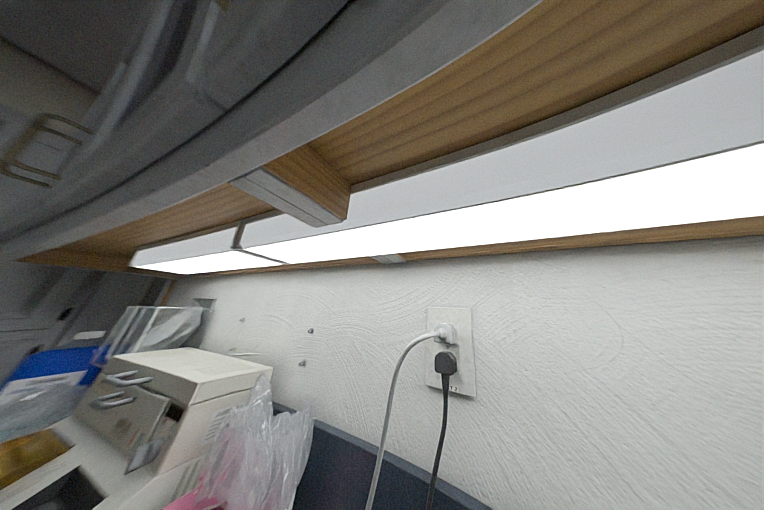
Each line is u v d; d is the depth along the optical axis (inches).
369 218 8.95
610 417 8.82
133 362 18.89
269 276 23.82
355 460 12.27
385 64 3.66
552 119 6.27
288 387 17.36
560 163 5.84
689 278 9.02
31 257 27.26
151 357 20.22
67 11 44.76
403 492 10.73
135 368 18.29
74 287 50.89
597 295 9.90
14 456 18.53
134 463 12.71
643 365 8.82
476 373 11.19
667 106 5.24
